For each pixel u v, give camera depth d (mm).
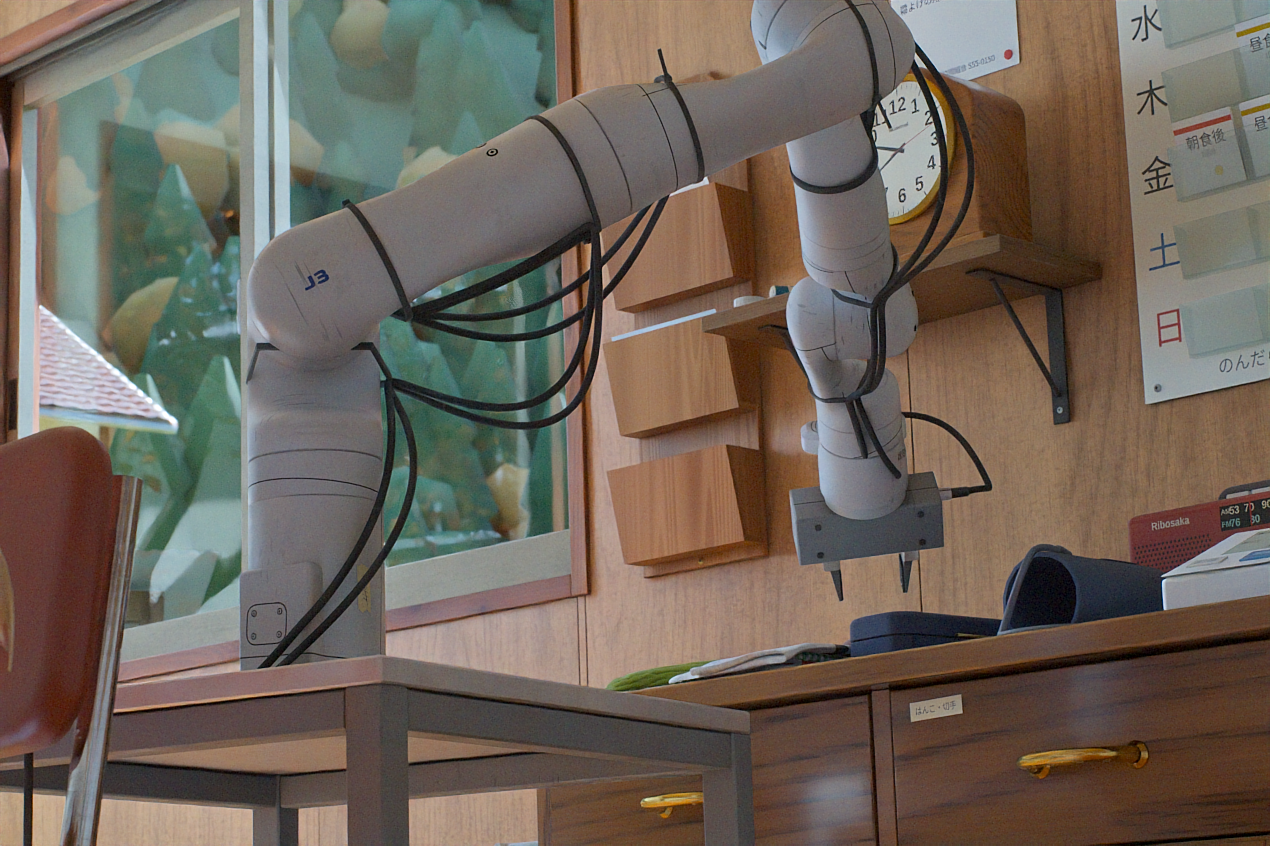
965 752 2039
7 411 3859
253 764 1997
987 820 2017
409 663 1569
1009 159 2473
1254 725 1867
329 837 3157
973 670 2011
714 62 2864
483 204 1865
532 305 1923
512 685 1657
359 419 1845
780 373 2743
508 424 1890
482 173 1872
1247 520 2162
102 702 1386
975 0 2618
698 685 2203
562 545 2975
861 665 2085
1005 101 2491
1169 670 1921
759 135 1929
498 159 1878
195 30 3659
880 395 2241
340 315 1835
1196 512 2199
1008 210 2459
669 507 2766
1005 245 2377
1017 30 2581
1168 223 2425
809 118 1941
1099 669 1963
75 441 1393
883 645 2129
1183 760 1904
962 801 2036
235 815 3288
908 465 2610
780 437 2732
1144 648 1914
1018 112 2495
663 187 1915
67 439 1394
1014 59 2577
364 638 1814
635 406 2826
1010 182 2468
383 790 1531
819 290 2197
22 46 3851
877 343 2155
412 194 1865
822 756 2138
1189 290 2401
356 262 1841
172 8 3695
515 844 2419
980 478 2547
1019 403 2525
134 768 1947
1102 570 2112
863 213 2087
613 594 2874
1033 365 2519
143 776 1954
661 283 2825
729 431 2772
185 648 3491
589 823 2312
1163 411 2411
